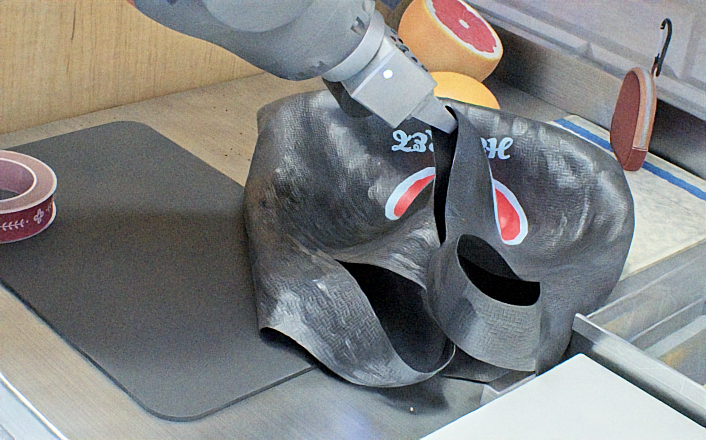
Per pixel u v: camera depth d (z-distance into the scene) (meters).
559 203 0.991
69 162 1.023
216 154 1.083
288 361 0.819
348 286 0.832
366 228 0.984
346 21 0.797
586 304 0.873
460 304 0.755
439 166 0.914
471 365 0.847
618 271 0.920
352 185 1.027
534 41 1.290
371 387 0.814
